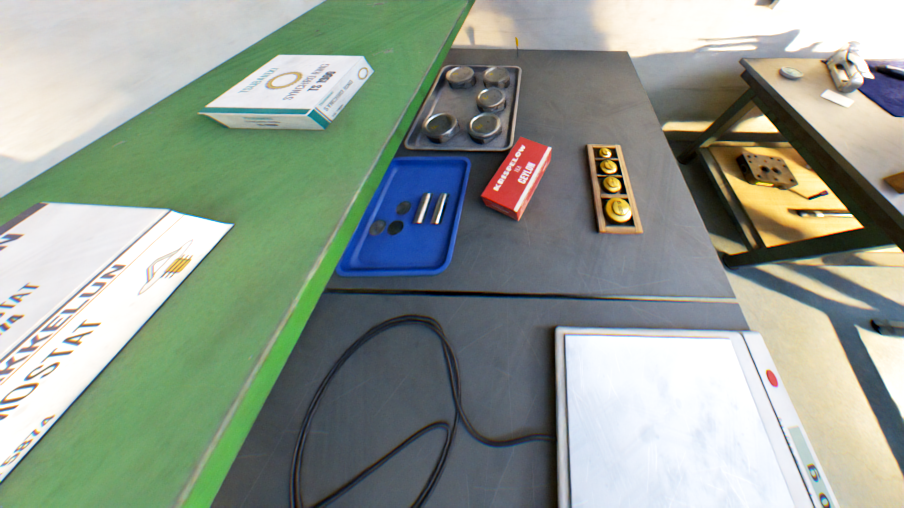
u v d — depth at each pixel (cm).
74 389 11.7
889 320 85.5
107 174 20.2
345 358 34.2
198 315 14.0
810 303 94.2
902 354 84.5
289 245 16.6
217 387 12.1
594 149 59.2
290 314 14.1
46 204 14.4
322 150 22.1
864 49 93.7
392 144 23.5
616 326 37.0
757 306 93.5
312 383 32.7
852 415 75.0
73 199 18.7
